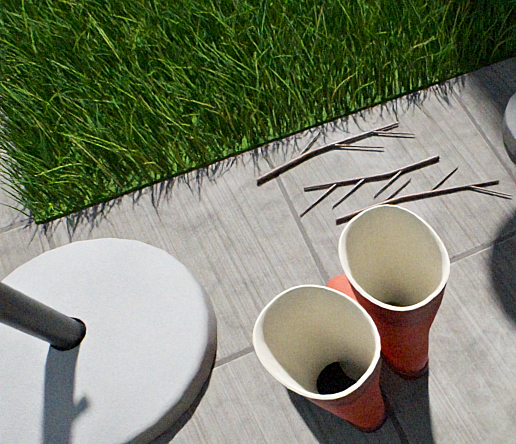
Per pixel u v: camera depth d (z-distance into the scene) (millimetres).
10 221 846
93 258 762
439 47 1015
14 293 579
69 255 766
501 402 755
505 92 997
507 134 923
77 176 812
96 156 898
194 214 865
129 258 766
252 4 1024
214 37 944
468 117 969
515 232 874
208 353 746
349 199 887
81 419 668
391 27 1049
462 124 962
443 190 891
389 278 601
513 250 857
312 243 851
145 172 859
